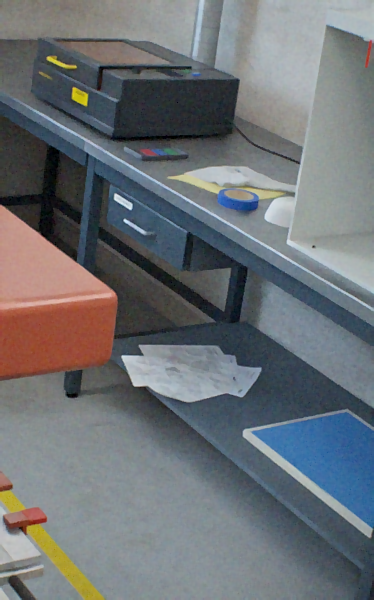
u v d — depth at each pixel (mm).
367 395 3862
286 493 3238
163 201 3434
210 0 4101
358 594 2884
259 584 3201
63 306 1022
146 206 3516
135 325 4706
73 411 3979
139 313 4823
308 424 3592
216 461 3796
